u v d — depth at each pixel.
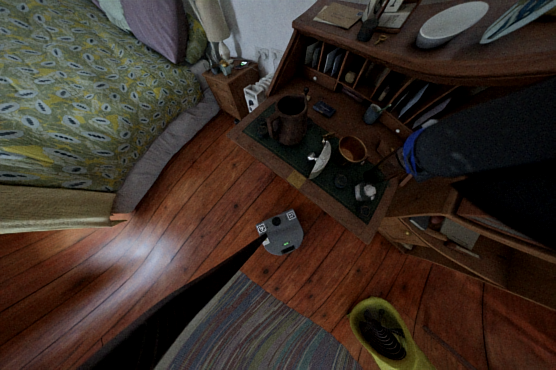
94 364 0.073
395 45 0.322
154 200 1.292
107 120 0.731
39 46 0.838
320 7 0.412
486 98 0.359
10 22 0.882
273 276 1.072
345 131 0.551
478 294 0.945
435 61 0.292
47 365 0.959
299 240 0.999
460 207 0.406
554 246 0.050
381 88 0.532
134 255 1.125
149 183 1.278
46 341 0.994
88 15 0.973
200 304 0.137
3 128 0.673
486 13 0.314
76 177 0.753
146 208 1.270
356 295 0.977
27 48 0.820
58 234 1.225
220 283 0.209
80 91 0.748
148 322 0.085
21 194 0.709
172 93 0.915
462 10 0.308
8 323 1.048
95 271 1.098
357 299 0.964
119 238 1.180
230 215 1.226
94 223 0.917
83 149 0.723
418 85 0.434
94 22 0.958
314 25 0.377
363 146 0.441
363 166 0.504
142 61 0.850
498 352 0.876
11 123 0.689
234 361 0.858
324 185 0.490
